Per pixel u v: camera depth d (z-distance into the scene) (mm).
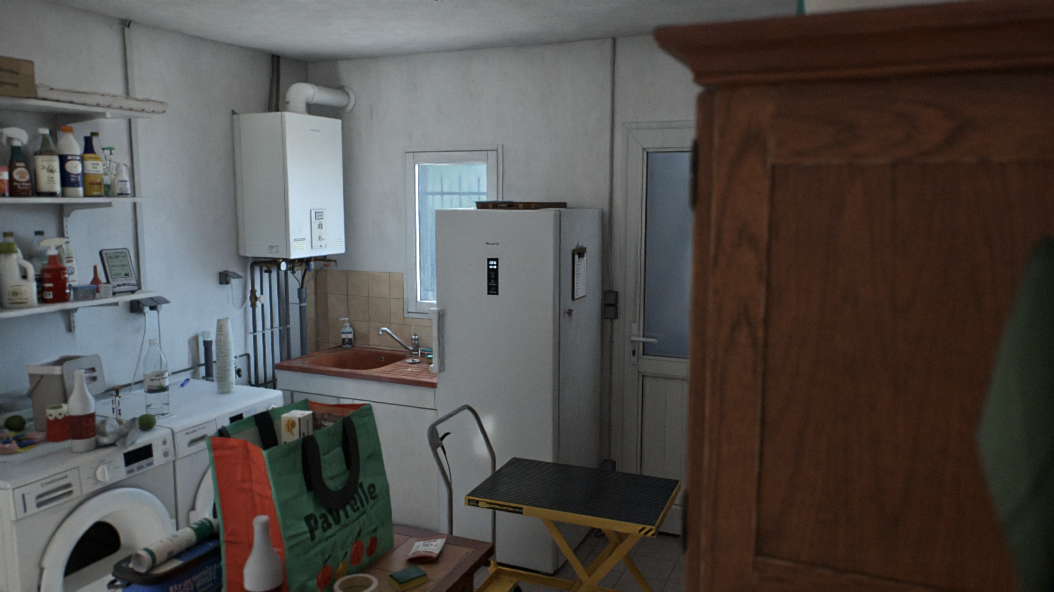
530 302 3343
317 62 4490
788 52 711
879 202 721
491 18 3357
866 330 738
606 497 2812
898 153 707
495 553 3291
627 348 3897
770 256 766
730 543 811
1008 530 376
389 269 4451
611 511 2687
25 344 3080
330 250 4236
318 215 4113
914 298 719
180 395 3400
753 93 752
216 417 3126
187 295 3802
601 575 2701
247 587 1669
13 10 2974
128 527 2831
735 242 774
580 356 3646
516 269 3352
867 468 752
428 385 3721
